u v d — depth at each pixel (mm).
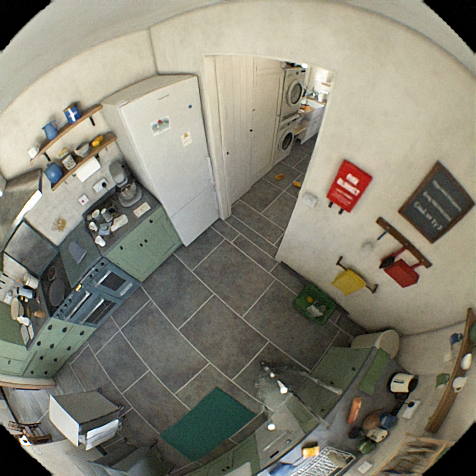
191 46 786
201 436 1207
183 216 1923
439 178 445
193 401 1454
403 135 489
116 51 734
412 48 166
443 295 675
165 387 1521
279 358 1700
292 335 1820
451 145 312
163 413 1342
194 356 1726
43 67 270
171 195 1599
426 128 376
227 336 1841
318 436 643
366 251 1022
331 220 1185
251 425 1299
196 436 1203
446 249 564
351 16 224
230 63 1098
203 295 2072
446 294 649
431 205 549
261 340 1810
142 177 1495
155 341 1792
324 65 512
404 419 432
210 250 2353
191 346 1782
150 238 1792
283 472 481
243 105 1575
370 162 712
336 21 288
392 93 398
